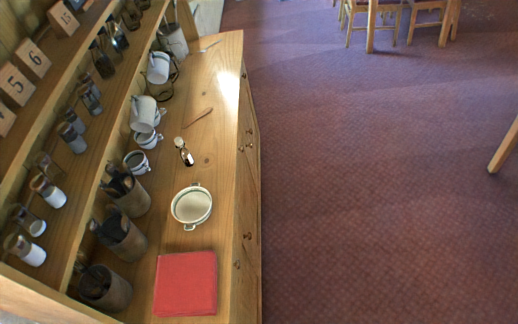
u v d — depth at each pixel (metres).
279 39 3.234
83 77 0.860
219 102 1.375
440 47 2.757
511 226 1.684
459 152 2.056
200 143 1.245
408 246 1.745
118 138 1.258
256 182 1.899
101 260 1.002
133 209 1.043
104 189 0.986
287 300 1.690
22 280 0.476
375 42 2.952
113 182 1.053
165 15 1.624
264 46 3.198
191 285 0.849
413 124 2.271
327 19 3.337
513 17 2.898
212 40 1.707
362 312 1.581
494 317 1.427
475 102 2.297
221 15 3.777
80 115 0.895
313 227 1.926
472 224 1.743
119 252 0.920
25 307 0.607
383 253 1.750
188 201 1.062
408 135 2.219
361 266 1.729
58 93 0.623
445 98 2.373
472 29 2.866
